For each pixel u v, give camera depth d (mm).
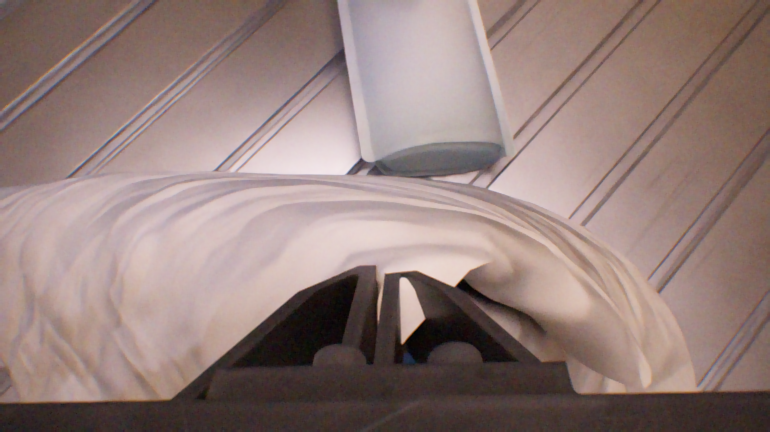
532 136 404
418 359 105
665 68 408
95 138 374
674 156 393
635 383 159
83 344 226
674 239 380
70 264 219
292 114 398
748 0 424
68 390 250
